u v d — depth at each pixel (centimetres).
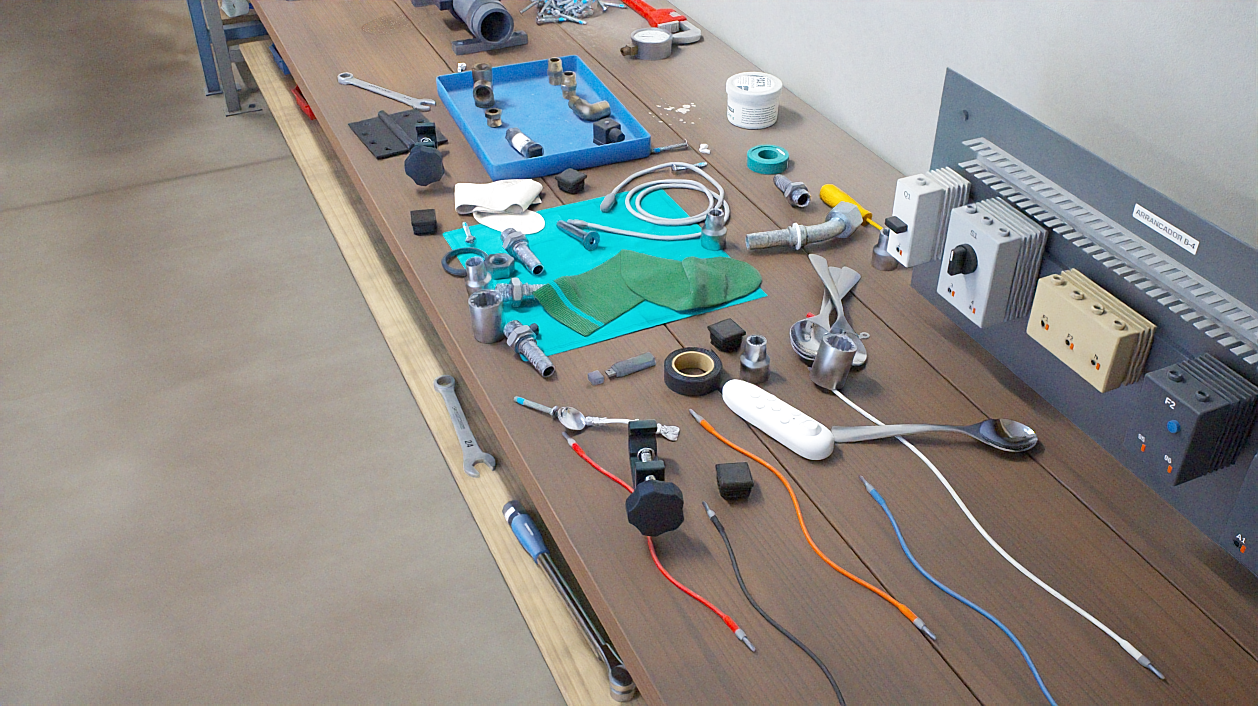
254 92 378.5
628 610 95.6
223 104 371.3
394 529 221.9
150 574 213.0
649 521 99.2
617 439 112.5
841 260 138.1
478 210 145.0
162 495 229.4
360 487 231.1
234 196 324.2
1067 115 128.4
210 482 232.3
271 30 198.2
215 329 273.8
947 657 91.8
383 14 201.0
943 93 119.7
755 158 155.0
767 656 91.9
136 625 203.6
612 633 96.5
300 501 228.0
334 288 287.6
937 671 90.7
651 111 170.5
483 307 125.4
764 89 163.4
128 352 266.7
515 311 129.5
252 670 195.9
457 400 216.8
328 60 185.3
